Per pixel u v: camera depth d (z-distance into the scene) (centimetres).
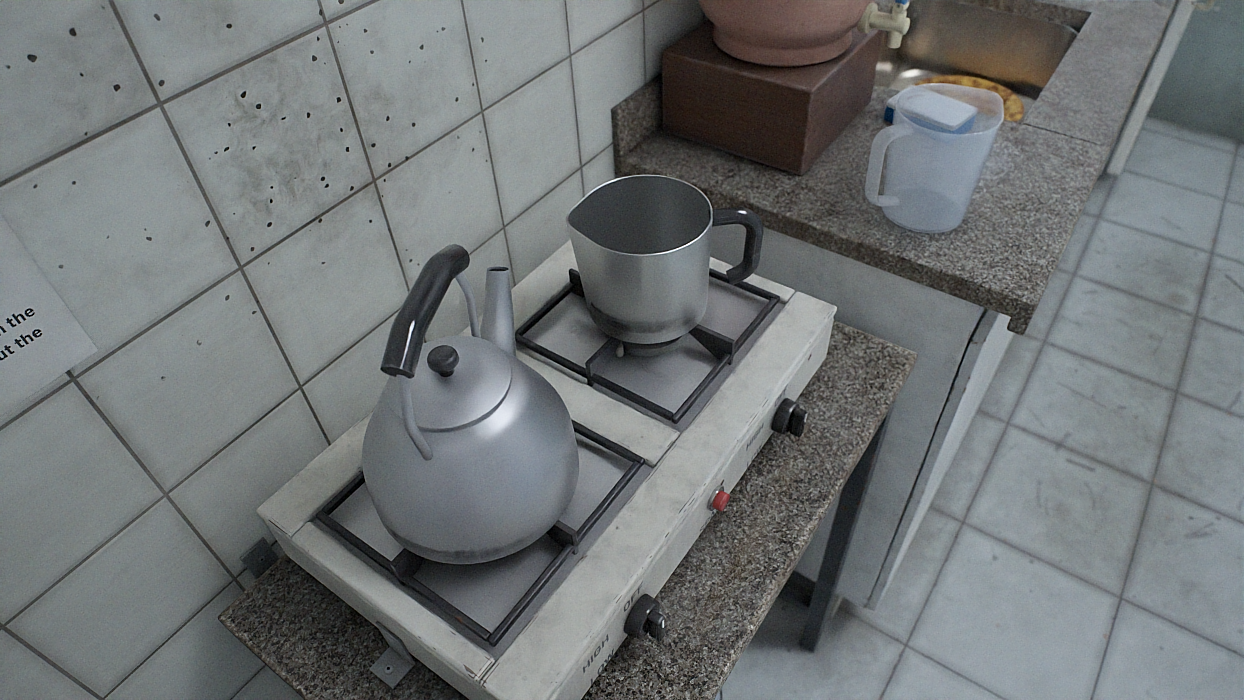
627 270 70.7
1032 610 149.3
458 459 56.0
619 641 65.7
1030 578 154.0
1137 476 169.5
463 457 56.0
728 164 103.2
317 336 74.7
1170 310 205.5
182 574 71.9
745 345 81.4
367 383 83.1
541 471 59.3
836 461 81.4
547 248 101.3
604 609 60.9
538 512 60.4
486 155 84.6
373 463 59.2
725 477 73.1
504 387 57.6
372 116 69.9
